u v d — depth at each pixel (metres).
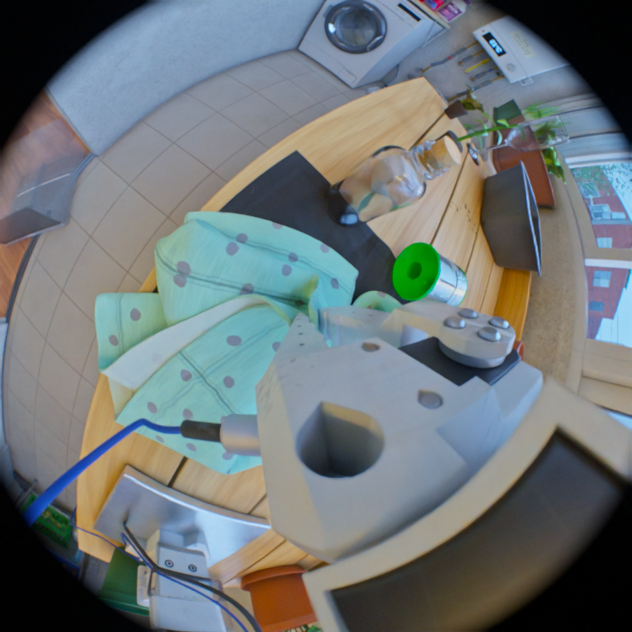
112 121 0.337
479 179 0.276
